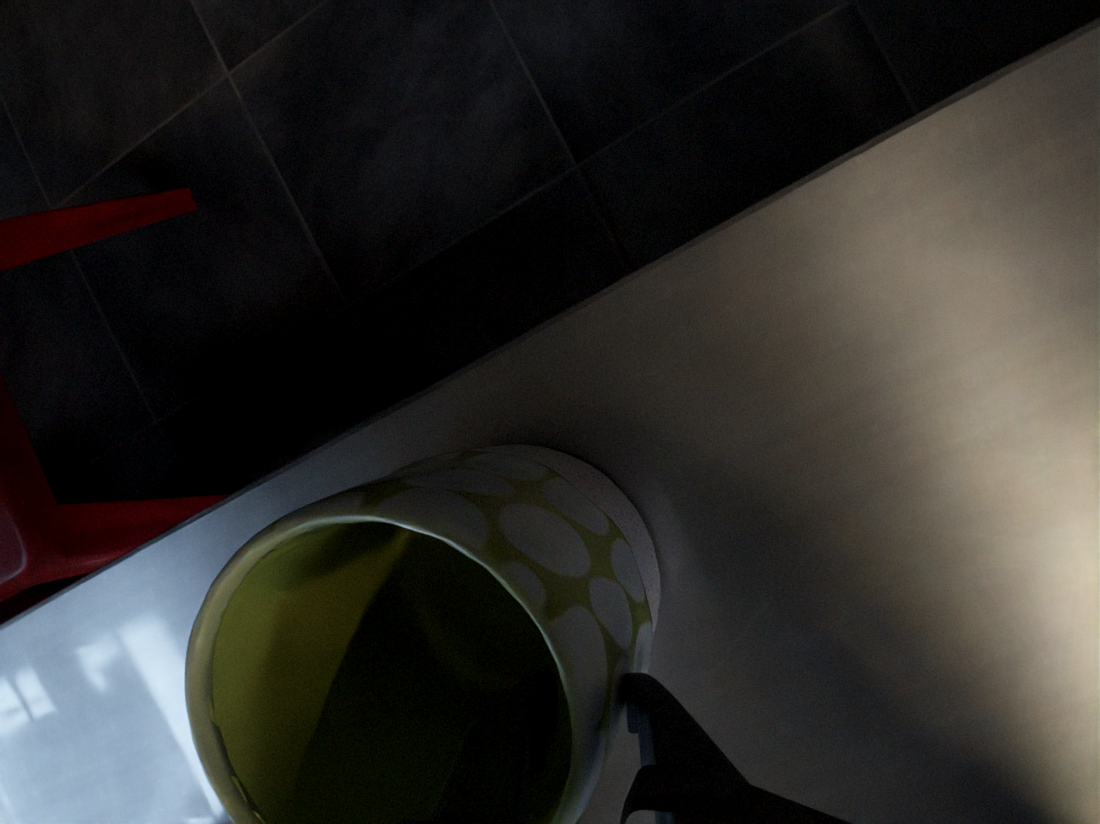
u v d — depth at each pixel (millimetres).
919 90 933
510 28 1044
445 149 1085
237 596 181
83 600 314
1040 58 211
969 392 226
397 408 271
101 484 1294
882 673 241
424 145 1092
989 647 233
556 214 1057
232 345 1203
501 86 1056
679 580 253
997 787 236
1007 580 229
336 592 230
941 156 221
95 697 319
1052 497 224
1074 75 210
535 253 1070
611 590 189
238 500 291
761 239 235
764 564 246
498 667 264
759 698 251
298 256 1159
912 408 230
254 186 1163
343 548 223
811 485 240
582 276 1058
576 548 184
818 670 246
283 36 1125
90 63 1210
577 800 159
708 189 1006
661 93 1007
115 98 1205
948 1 913
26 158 1260
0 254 884
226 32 1146
